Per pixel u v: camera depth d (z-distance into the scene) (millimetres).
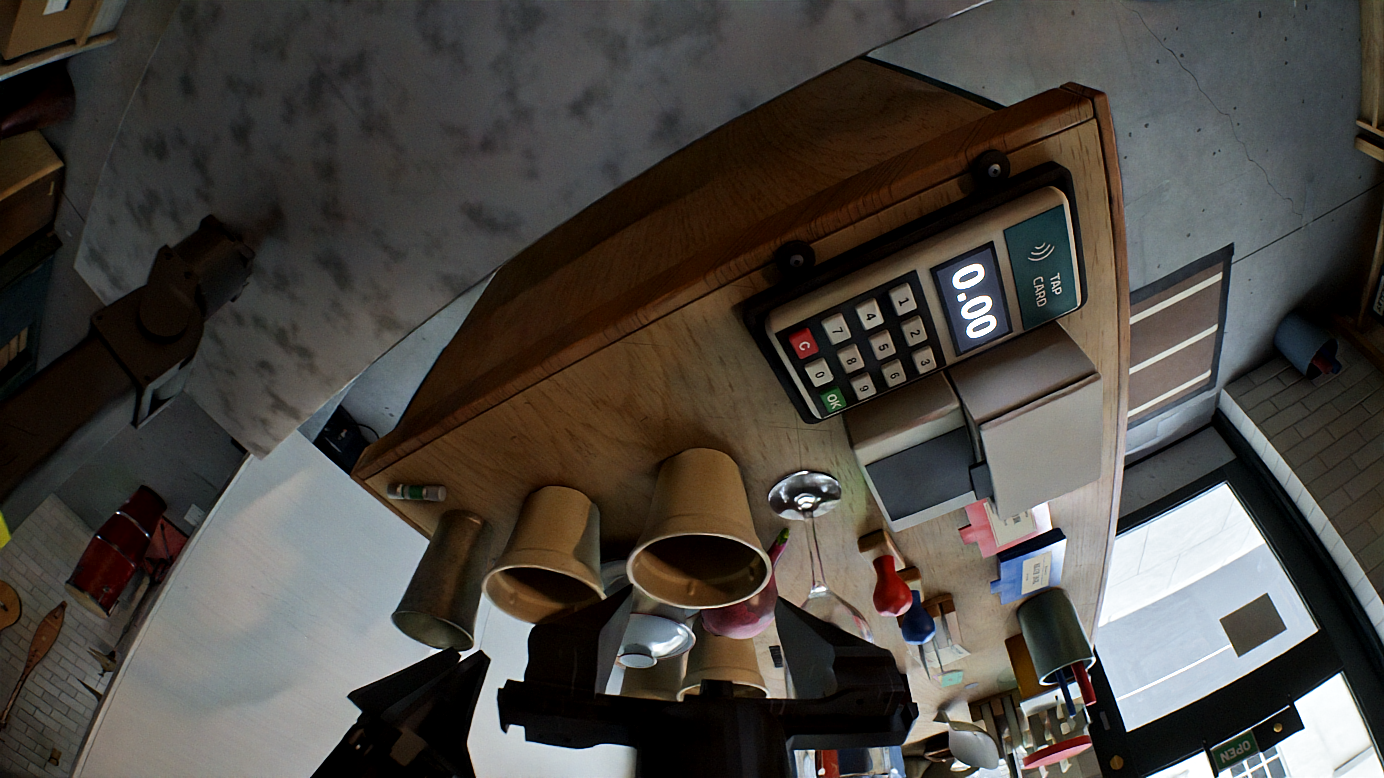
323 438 1479
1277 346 1306
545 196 304
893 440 309
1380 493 843
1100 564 505
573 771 1497
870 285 267
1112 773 1068
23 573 1783
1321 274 1128
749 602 405
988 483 304
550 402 353
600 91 266
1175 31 797
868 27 240
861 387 303
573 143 284
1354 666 730
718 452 376
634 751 1799
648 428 367
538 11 236
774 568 434
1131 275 1221
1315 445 1099
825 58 252
